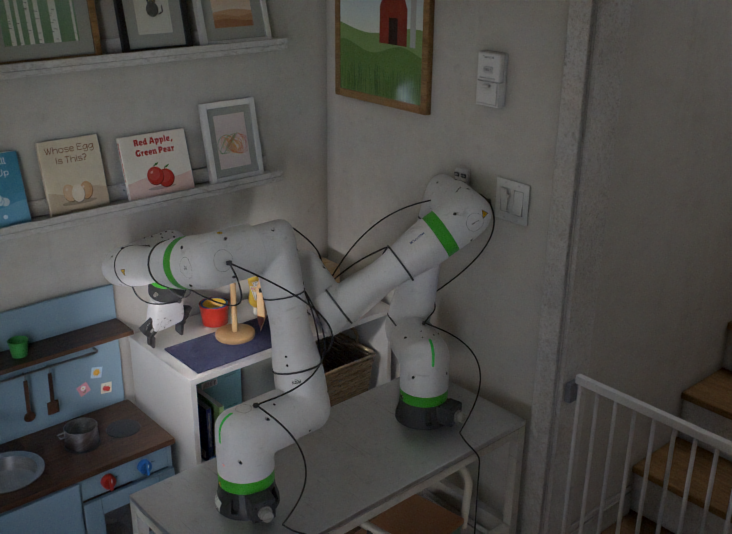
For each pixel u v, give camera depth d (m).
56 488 2.333
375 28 2.670
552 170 2.319
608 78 2.190
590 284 2.413
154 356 2.581
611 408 2.841
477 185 2.534
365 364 2.943
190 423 2.513
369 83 2.750
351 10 2.732
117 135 2.499
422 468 2.273
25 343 2.383
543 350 2.471
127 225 2.602
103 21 2.377
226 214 2.825
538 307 2.470
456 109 2.526
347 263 3.091
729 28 2.640
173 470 2.571
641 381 2.926
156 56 2.400
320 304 2.268
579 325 2.437
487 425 2.468
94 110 2.433
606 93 2.203
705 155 2.768
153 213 2.648
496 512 2.672
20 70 2.172
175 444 2.628
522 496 2.702
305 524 2.060
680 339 3.028
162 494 2.160
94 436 2.481
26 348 2.394
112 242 2.586
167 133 2.582
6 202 2.299
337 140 2.969
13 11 2.173
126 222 2.597
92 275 2.574
